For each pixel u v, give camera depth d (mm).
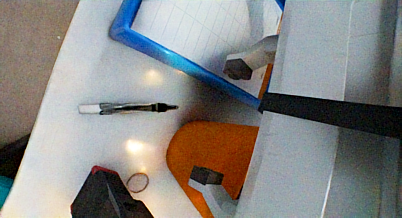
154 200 264
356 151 65
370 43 74
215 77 217
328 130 72
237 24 290
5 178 335
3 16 571
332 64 80
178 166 224
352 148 66
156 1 196
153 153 247
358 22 80
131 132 220
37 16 619
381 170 59
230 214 95
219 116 318
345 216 60
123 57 194
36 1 610
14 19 586
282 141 84
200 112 288
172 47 224
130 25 186
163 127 249
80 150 183
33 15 612
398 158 55
